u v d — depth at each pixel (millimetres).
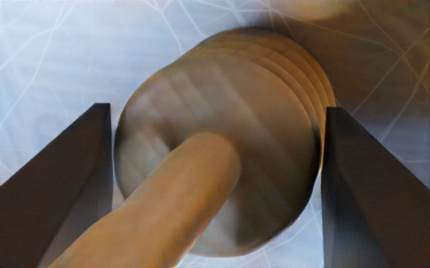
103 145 118
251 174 121
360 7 142
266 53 131
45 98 150
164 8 146
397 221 102
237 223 122
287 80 125
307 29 143
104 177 119
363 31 142
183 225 94
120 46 148
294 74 131
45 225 100
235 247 123
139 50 147
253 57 126
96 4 147
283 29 144
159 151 122
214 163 110
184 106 121
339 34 143
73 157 112
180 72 121
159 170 104
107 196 123
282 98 119
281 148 120
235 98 119
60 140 116
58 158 112
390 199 105
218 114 120
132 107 122
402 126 144
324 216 125
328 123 122
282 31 144
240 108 120
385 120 144
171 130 121
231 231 122
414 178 109
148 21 146
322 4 143
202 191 102
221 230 122
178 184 100
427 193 107
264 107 119
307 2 143
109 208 125
